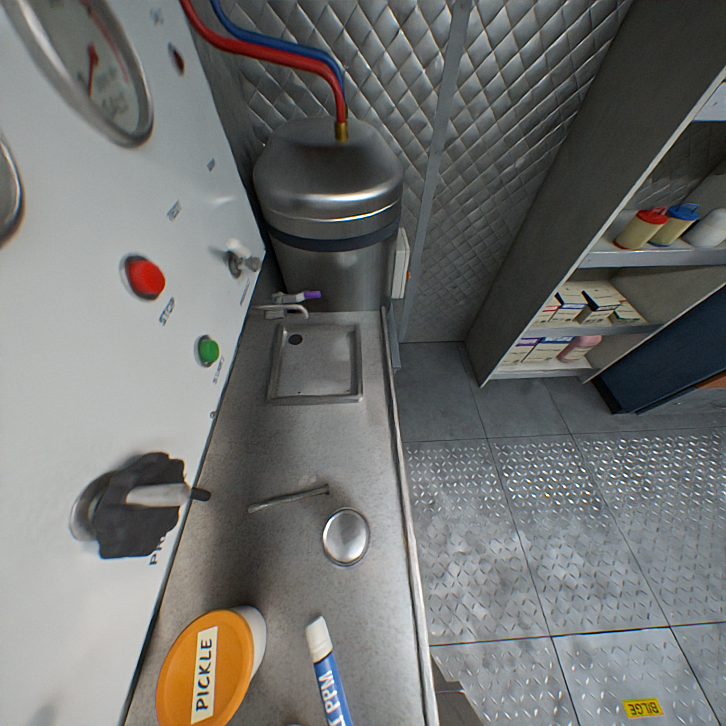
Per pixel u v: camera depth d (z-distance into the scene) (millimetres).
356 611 358
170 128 248
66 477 150
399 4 614
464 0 613
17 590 127
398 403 1445
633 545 1079
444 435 1342
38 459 138
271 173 584
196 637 285
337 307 822
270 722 303
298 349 617
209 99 320
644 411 1272
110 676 171
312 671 326
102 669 167
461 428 1365
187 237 268
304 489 446
